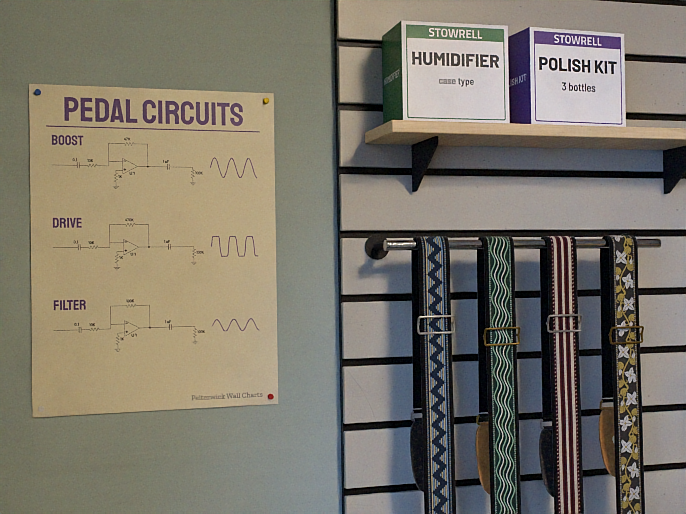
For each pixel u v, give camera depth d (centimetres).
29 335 143.1
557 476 154.4
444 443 148.9
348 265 154.6
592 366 166.4
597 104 155.0
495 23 162.8
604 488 166.5
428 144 150.9
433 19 159.6
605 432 160.3
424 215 158.4
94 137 146.1
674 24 172.5
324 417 155.4
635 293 159.0
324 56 156.8
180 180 149.5
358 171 156.4
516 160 163.3
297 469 153.9
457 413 159.2
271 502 152.6
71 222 144.8
